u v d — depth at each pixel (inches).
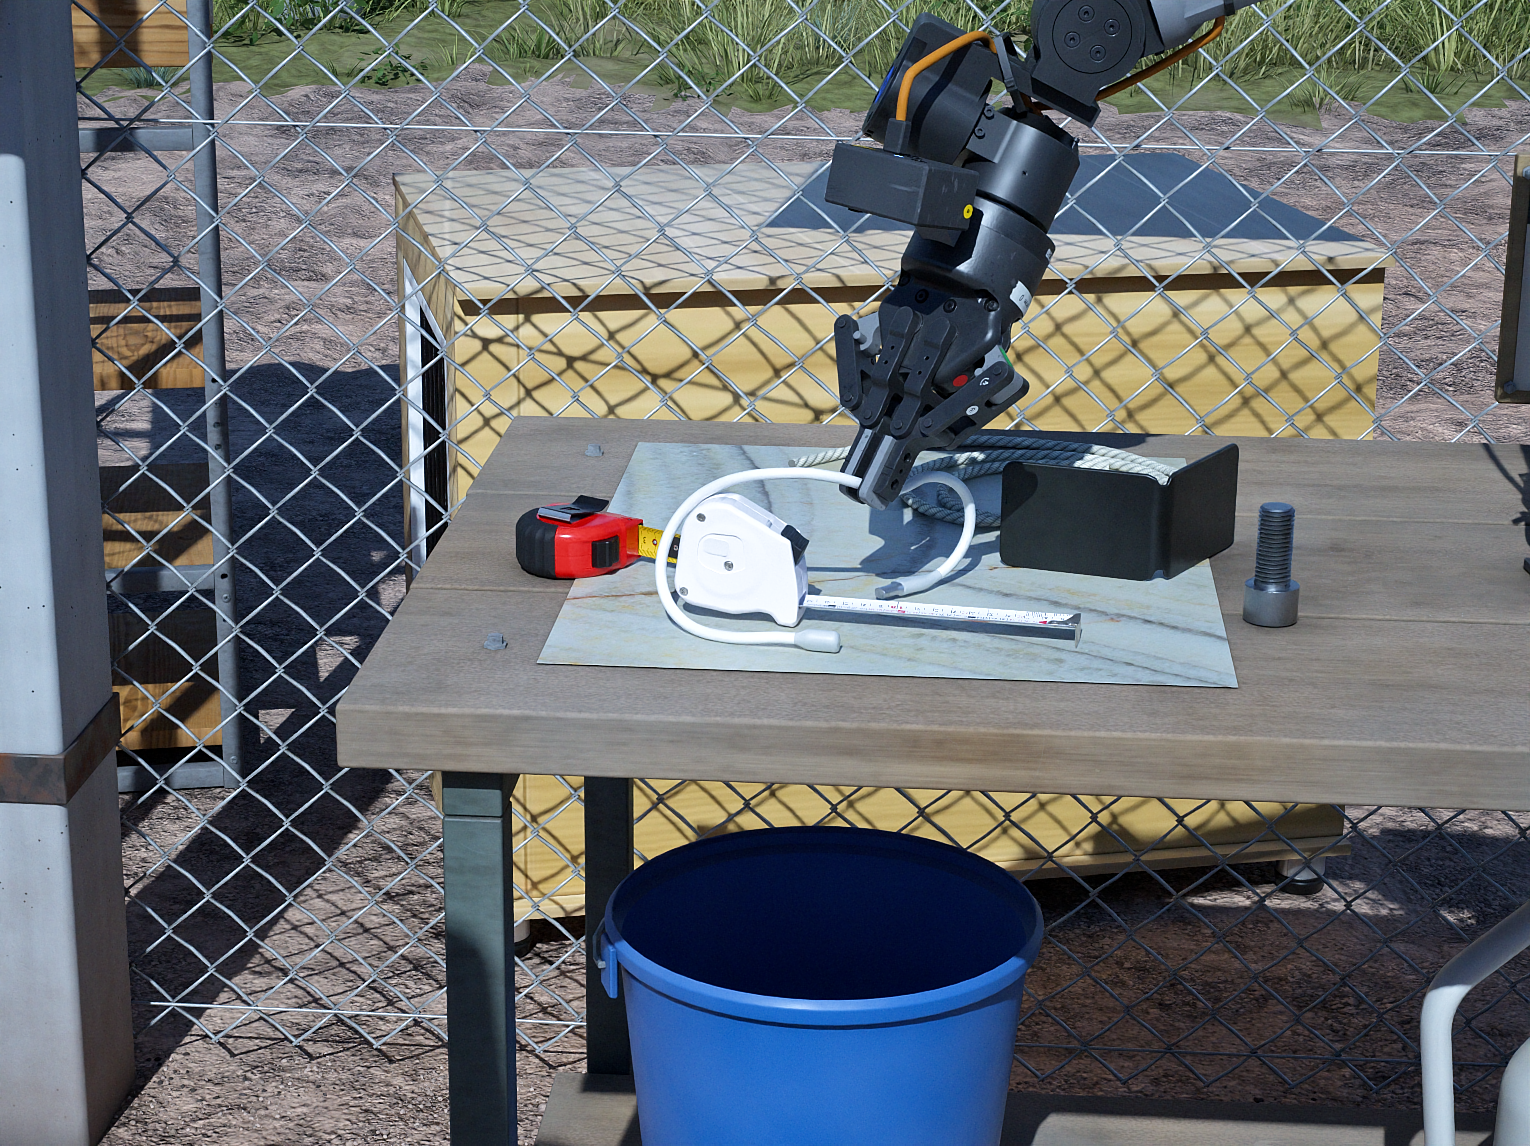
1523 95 88.79
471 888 59.89
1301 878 117.74
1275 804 116.73
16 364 88.51
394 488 174.62
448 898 60.00
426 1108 100.04
